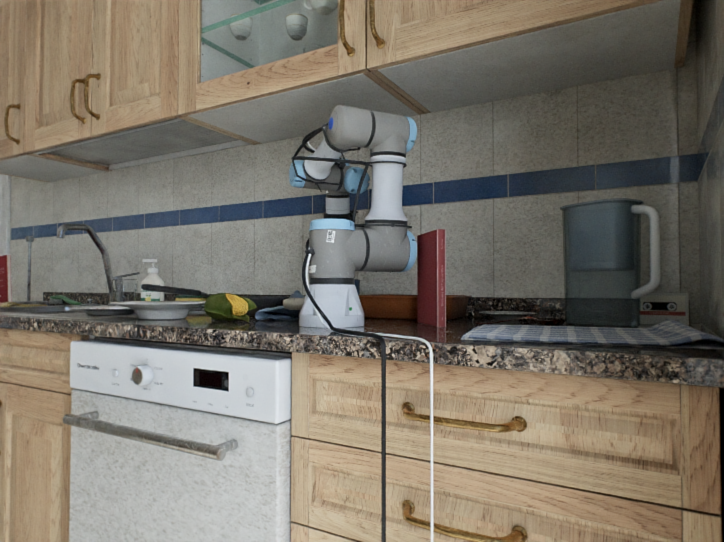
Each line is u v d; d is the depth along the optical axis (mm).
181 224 1863
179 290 1260
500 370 682
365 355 752
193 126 1549
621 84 1148
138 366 978
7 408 1315
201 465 920
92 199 2144
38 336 1250
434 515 725
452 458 712
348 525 794
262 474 849
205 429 918
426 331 863
